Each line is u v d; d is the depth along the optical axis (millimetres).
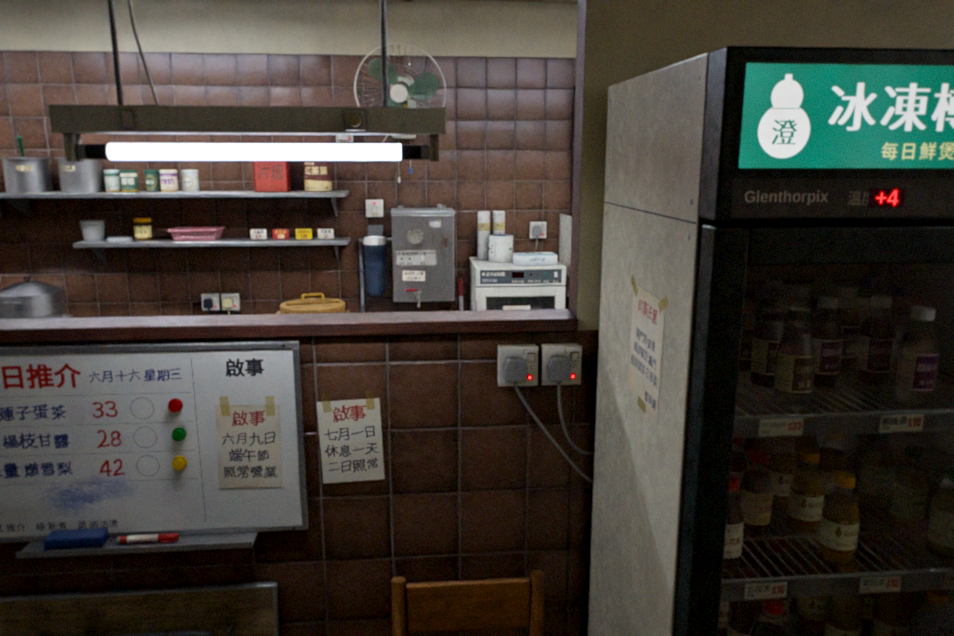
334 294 3982
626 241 1383
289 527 1663
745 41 1544
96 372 1552
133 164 3745
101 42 3611
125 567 1665
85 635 1653
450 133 3858
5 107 3633
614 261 1466
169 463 1609
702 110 1019
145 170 3610
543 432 1689
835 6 1546
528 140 3903
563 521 1742
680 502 1139
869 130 974
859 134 974
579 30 1561
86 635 1653
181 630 1672
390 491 1687
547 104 3872
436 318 1622
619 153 1417
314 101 3761
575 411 1686
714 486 1074
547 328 1624
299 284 3953
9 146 3673
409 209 3811
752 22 1537
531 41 3797
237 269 3906
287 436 1621
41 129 3670
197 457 1612
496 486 1707
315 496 1671
